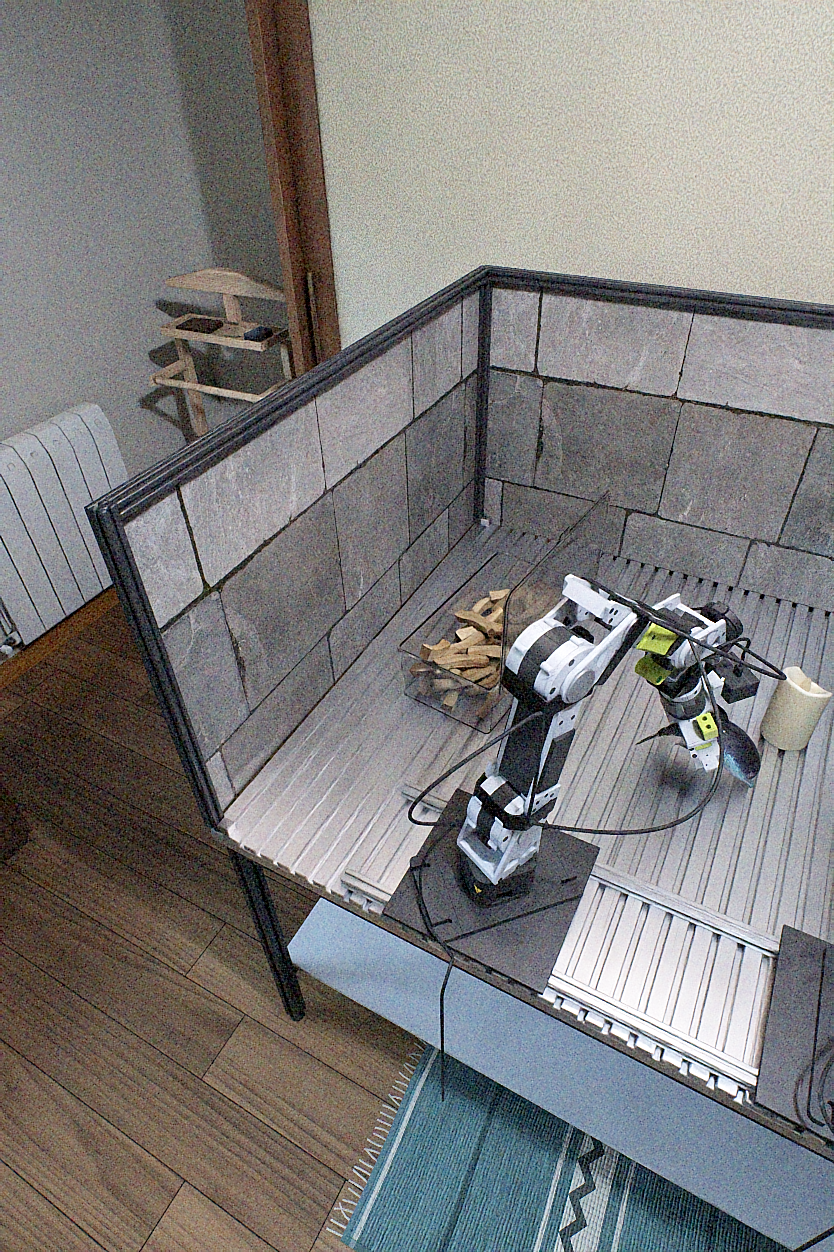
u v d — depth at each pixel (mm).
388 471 1269
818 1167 1171
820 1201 1138
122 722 2249
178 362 2282
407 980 1411
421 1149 1389
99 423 2261
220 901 1790
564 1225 1298
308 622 1180
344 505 1171
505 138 1330
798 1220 1121
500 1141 1396
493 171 1373
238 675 1049
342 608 1269
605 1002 877
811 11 1044
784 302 1161
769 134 1148
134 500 760
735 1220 1297
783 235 1217
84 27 1986
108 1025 1577
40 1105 1465
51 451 2144
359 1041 1541
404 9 1286
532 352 1418
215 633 973
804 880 1022
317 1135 1414
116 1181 1367
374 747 1209
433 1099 1452
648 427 1397
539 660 743
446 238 1492
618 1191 1333
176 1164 1384
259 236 2347
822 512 1336
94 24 2007
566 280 1289
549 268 1429
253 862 1123
